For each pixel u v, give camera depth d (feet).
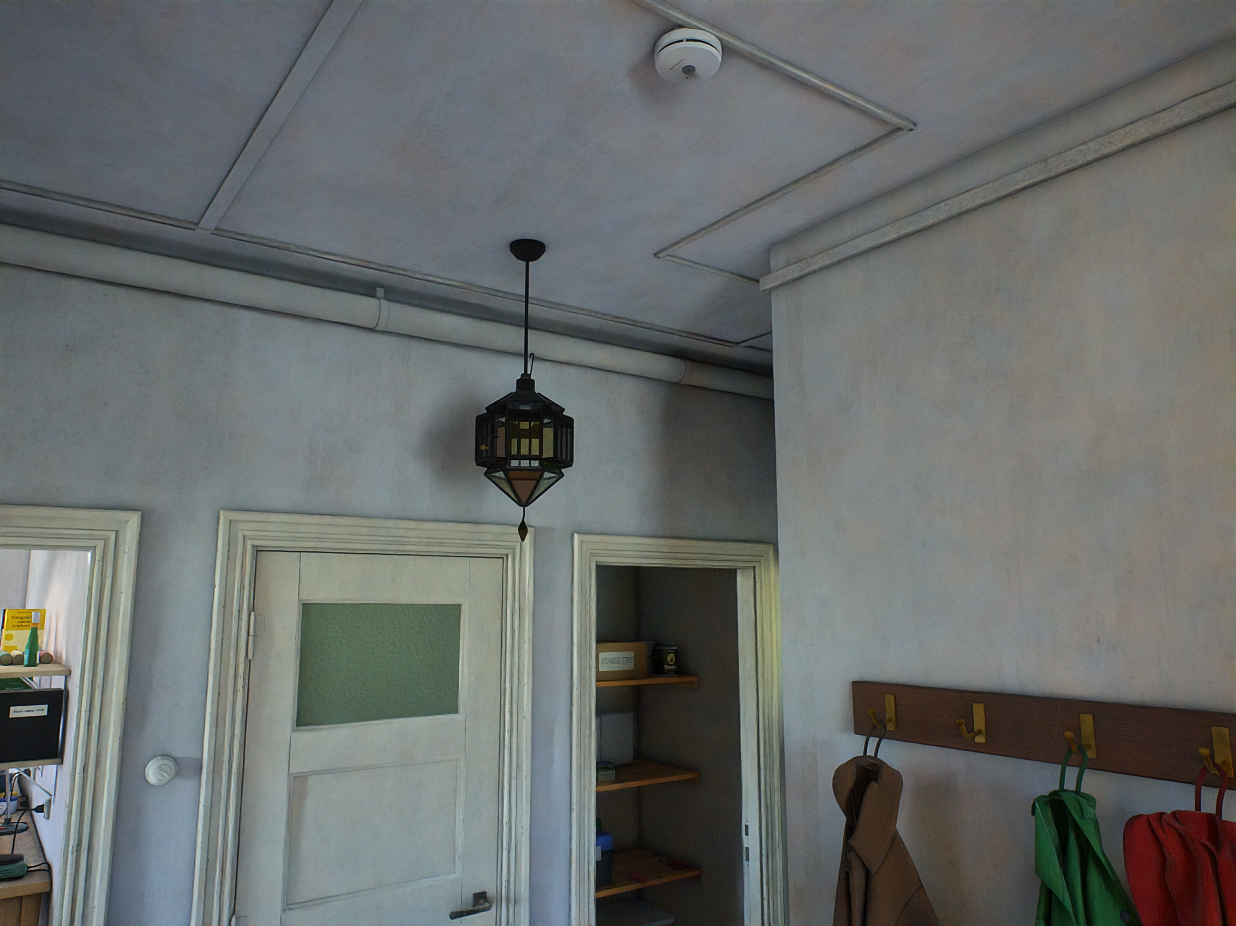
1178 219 4.882
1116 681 4.931
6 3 4.457
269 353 8.066
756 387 11.001
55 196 6.478
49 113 5.447
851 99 5.240
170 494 7.457
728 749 11.625
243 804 7.486
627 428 10.280
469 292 8.482
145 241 7.356
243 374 7.914
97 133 5.676
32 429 6.960
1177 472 4.773
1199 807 4.304
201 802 7.245
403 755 8.313
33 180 6.304
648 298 8.736
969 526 5.739
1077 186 5.359
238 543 7.668
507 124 5.566
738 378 10.816
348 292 8.216
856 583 6.431
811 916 6.500
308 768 7.818
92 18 4.567
